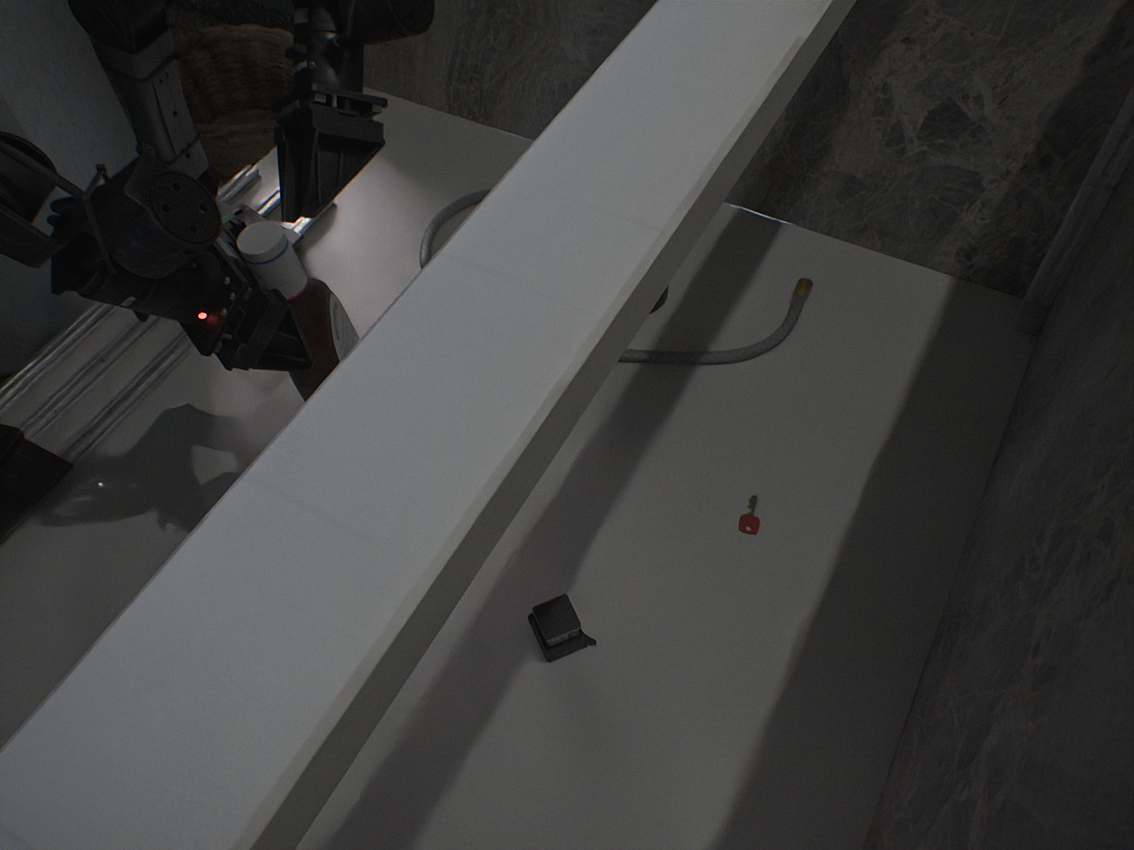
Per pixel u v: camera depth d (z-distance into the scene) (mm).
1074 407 706
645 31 208
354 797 870
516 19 1278
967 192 1134
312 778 120
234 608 129
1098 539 482
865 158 1169
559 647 918
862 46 1065
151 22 962
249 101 2783
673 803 857
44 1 1911
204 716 120
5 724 922
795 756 877
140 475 1091
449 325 158
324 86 804
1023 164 1073
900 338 1173
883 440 1083
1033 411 916
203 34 2653
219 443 1114
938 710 740
